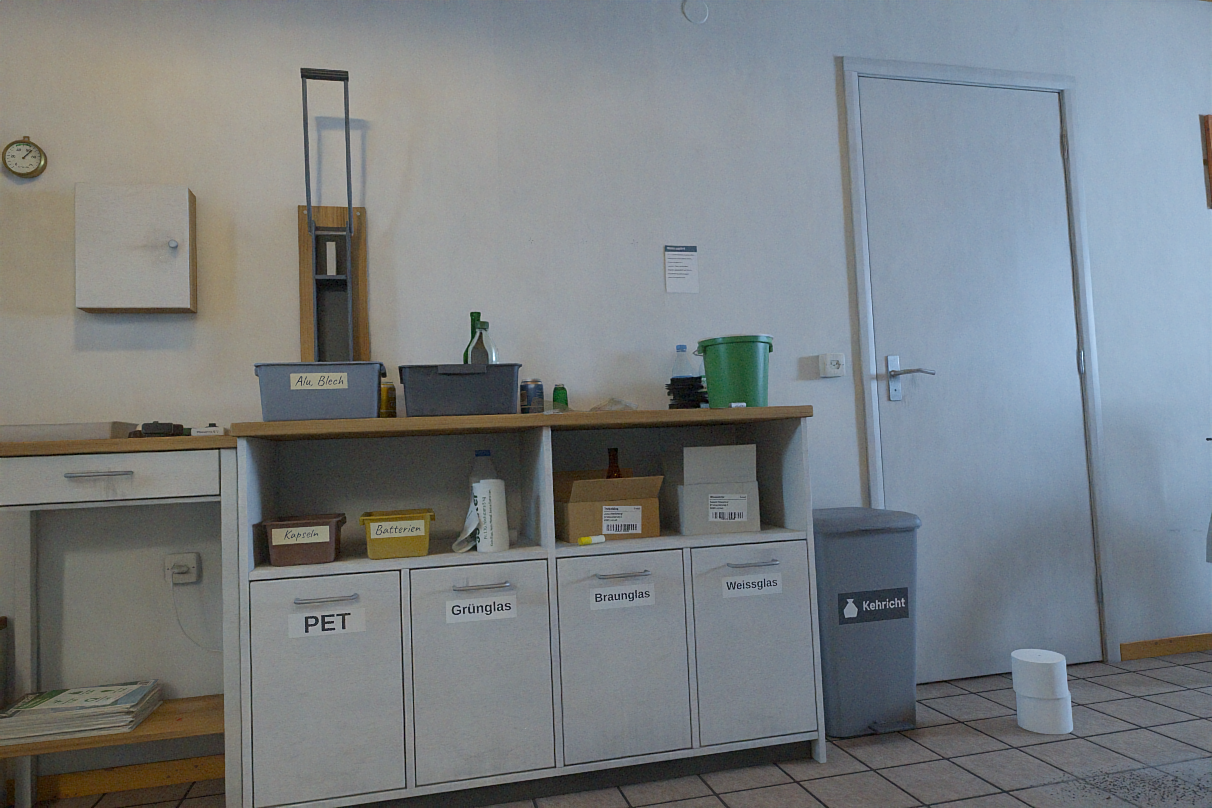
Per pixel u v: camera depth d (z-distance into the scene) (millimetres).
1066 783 1815
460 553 1874
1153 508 2840
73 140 2083
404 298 2260
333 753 1719
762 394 2104
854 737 2155
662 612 1916
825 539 2143
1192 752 1957
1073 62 2886
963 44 2776
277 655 1705
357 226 2222
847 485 2555
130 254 2016
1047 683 2109
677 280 2459
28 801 1923
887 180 2668
